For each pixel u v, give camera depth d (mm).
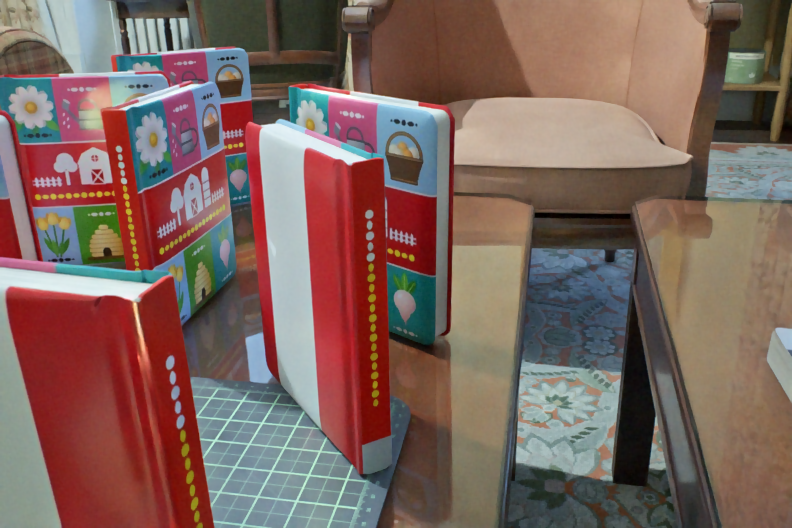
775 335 601
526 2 1829
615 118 1550
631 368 1073
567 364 1477
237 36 2559
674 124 1474
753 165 2731
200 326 712
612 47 1772
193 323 718
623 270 1891
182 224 682
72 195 808
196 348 673
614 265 1921
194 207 702
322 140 492
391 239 639
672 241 885
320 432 537
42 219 813
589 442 1246
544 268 1914
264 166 524
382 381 474
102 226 826
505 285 782
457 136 1435
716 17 1294
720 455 517
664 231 915
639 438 1113
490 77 1875
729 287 765
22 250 645
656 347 802
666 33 1602
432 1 1768
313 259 480
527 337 1582
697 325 692
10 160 622
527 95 1883
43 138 782
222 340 686
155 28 3946
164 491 292
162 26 3916
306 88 684
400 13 1676
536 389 1397
